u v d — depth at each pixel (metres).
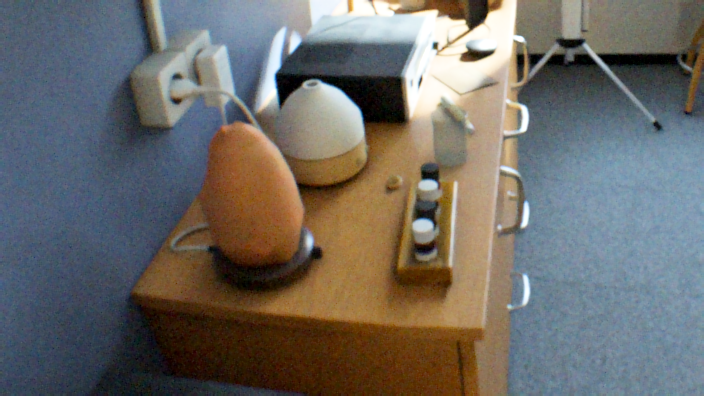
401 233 0.806
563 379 1.472
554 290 1.777
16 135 0.507
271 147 0.710
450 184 0.862
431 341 0.679
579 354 1.550
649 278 1.813
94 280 0.603
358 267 0.742
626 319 1.663
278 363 0.704
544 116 2.714
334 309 0.674
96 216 0.619
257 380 0.719
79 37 0.609
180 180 0.817
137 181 0.709
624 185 2.255
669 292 1.754
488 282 0.729
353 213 0.841
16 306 0.494
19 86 0.514
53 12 0.565
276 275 0.690
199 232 0.779
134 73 0.705
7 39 0.500
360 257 0.759
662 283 1.790
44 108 0.548
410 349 0.685
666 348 1.556
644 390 1.429
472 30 1.436
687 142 2.509
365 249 0.774
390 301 0.691
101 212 0.629
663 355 1.534
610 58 3.157
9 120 0.499
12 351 0.488
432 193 0.787
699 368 1.484
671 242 1.961
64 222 0.565
